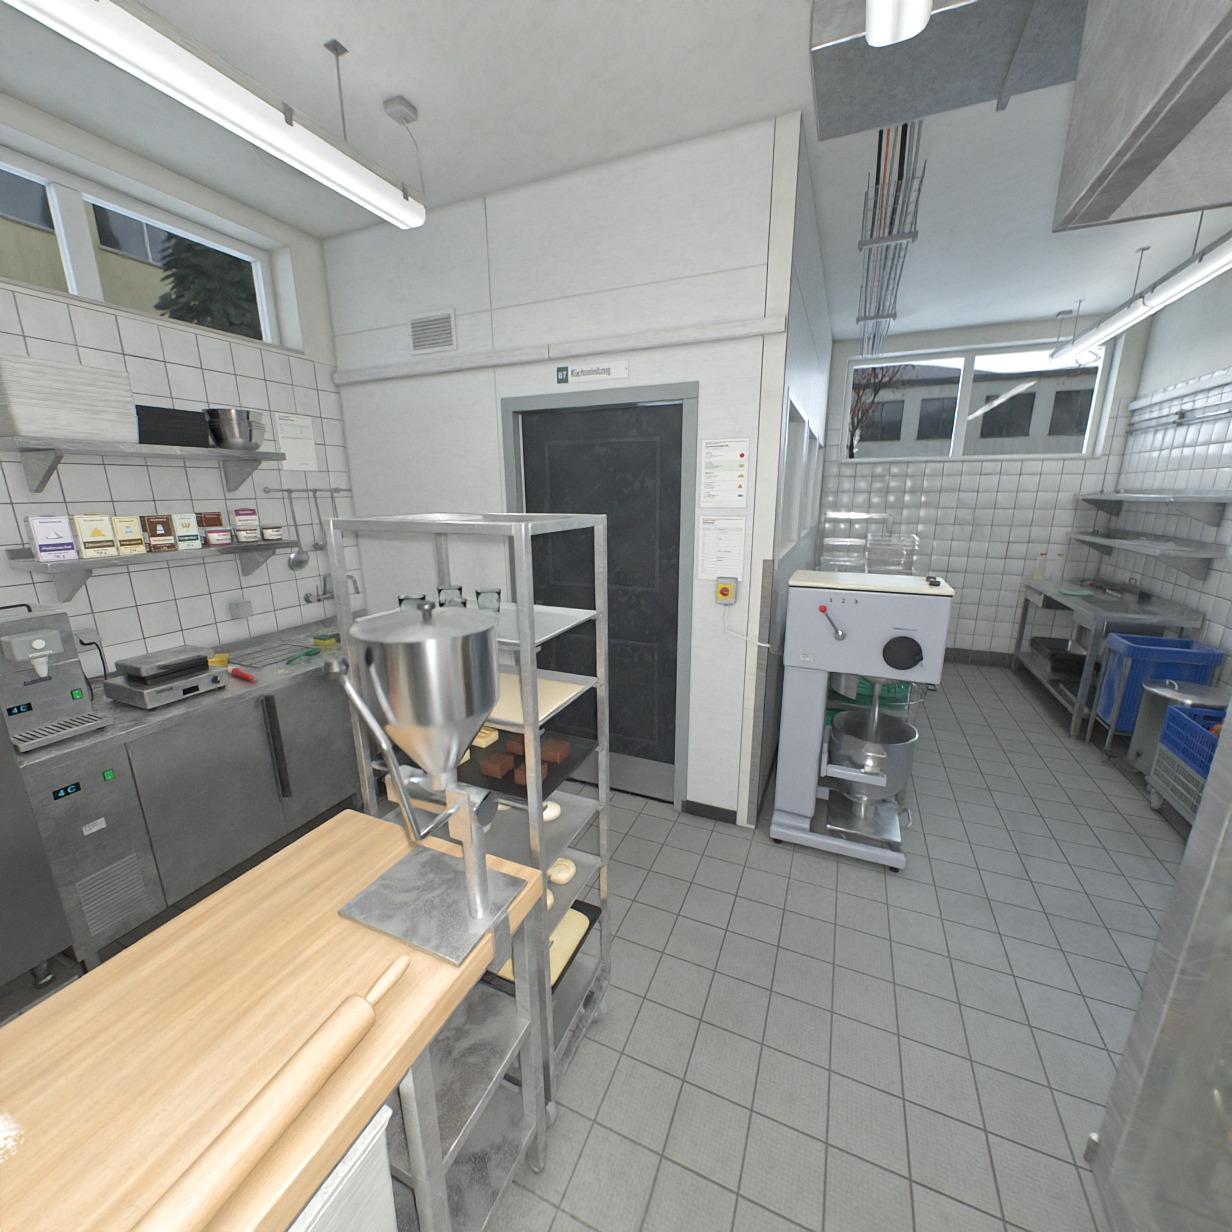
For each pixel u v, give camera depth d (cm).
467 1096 105.8
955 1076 156.3
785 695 252.7
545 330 256.0
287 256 283.6
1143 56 61.2
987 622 509.5
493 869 113.8
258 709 227.6
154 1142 66.9
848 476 529.0
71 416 188.7
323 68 175.5
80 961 185.3
